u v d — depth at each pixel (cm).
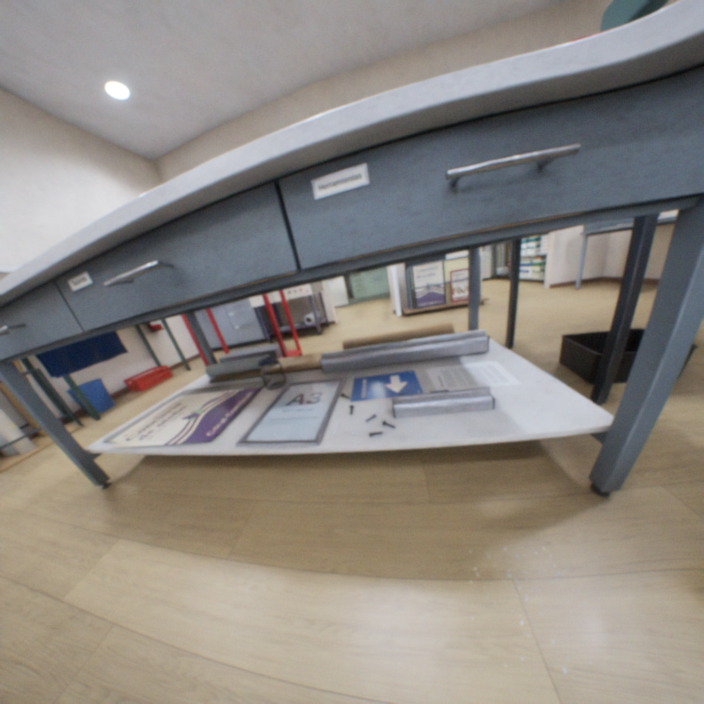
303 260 35.9
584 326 151.9
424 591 42.6
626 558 38.0
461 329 204.8
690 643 27.1
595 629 30.9
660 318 33.3
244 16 154.0
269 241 35.2
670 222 188.4
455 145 26.7
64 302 46.6
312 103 246.8
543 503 53.1
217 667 35.6
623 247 246.0
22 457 129.4
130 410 181.0
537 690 27.0
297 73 219.7
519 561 43.3
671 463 51.8
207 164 27.6
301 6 155.9
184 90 204.7
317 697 30.8
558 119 23.8
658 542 38.4
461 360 96.8
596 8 177.5
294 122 257.7
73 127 199.3
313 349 245.3
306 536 58.7
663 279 31.9
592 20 181.0
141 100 200.1
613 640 29.2
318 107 248.0
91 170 217.0
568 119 23.6
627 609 31.7
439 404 64.7
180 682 33.9
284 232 34.3
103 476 89.9
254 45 179.1
